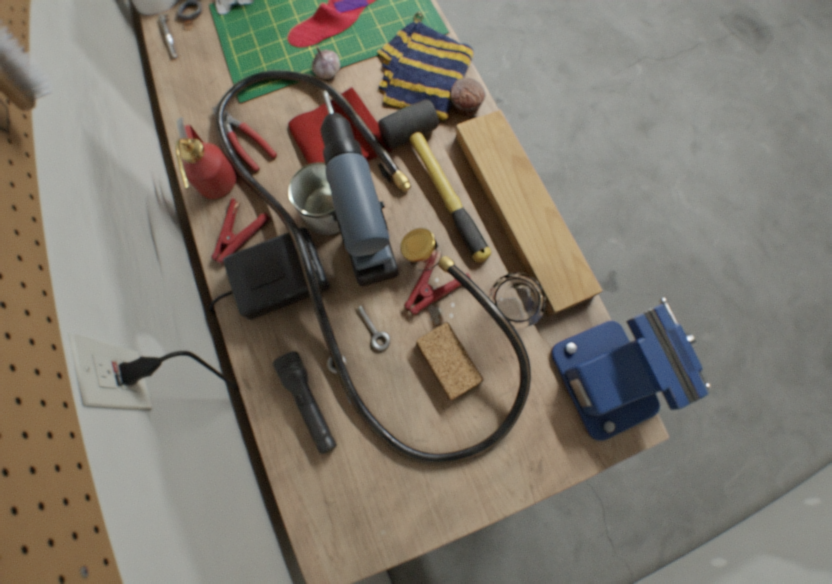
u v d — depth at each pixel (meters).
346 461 0.716
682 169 1.828
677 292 1.695
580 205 1.786
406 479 0.709
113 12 0.867
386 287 0.788
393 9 0.939
